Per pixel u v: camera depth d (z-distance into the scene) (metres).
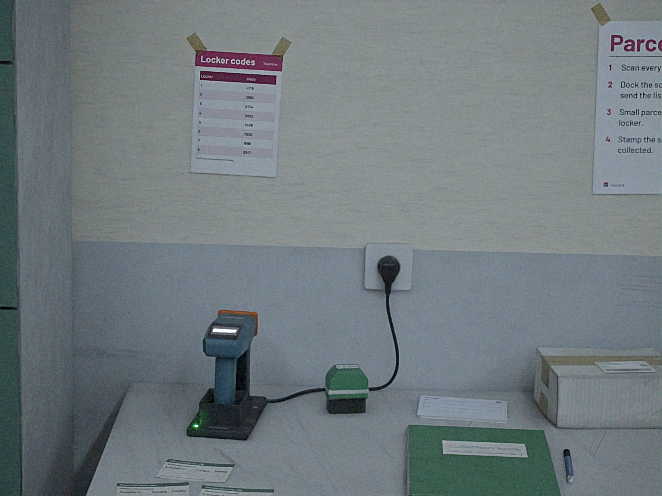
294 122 2.630
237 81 2.611
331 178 2.652
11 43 2.100
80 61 2.604
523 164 2.649
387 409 2.608
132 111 2.624
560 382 2.516
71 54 2.601
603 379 2.521
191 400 2.625
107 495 2.204
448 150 2.642
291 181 2.653
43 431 2.417
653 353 2.647
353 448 2.420
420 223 2.671
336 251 2.681
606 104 2.624
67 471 2.670
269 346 2.720
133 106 2.622
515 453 2.373
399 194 2.659
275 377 2.733
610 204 2.666
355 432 2.492
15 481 2.243
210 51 2.600
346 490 2.248
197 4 2.584
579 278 2.695
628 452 2.438
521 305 2.706
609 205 2.666
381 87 2.617
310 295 2.699
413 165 2.648
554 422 2.548
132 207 2.661
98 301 2.699
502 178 2.654
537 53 2.606
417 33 2.597
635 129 2.634
